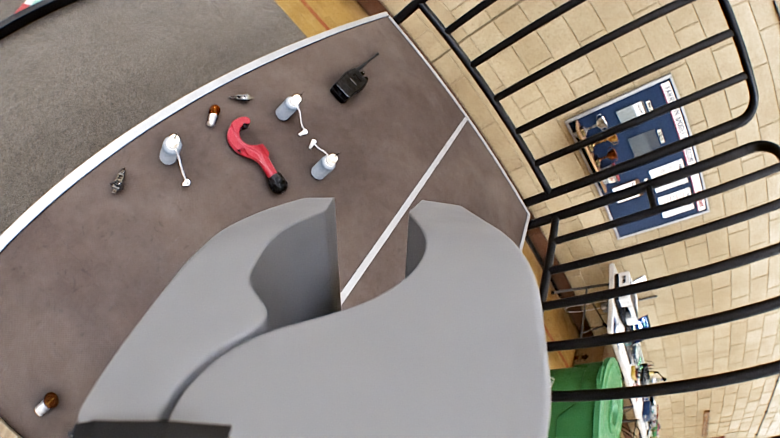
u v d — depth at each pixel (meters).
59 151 0.915
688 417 3.356
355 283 0.697
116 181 0.426
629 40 1.604
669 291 2.533
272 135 0.660
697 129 1.645
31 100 0.838
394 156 0.880
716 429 3.140
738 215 0.562
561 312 3.251
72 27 0.974
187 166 0.531
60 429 0.289
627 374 2.335
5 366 0.259
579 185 1.157
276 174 0.610
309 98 0.747
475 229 0.087
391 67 0.991
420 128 0.992
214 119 0.567
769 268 1.691
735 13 1.004
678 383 0.463
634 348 2.579
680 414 3.416
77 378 0.333
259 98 0.660
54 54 0.914
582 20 1.705
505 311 0.053
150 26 1.252
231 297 0.056
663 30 1.418
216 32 1.496
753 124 1.313
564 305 0.892
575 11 1.691
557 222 1.208
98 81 1.056
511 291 0.058
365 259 0.730
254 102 0.650
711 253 2.056
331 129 0.766
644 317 2.391
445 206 0.114
